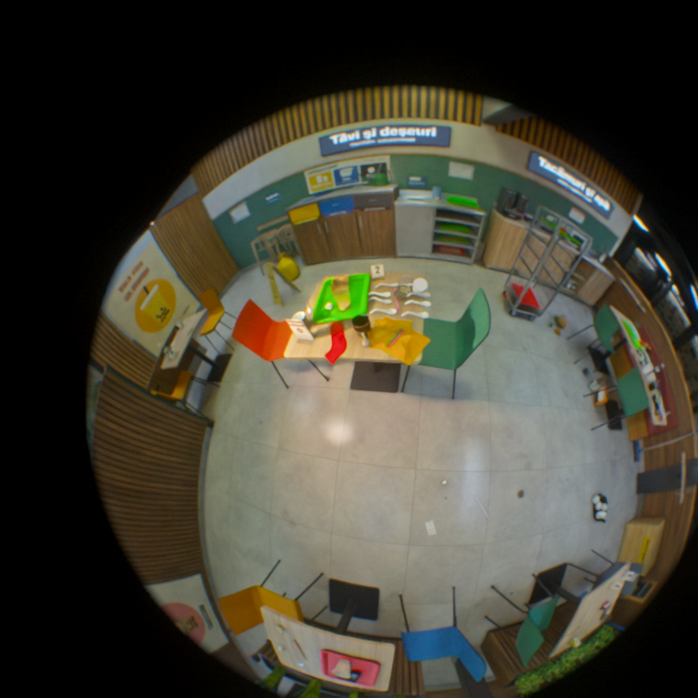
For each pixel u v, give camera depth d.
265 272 2.409
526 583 0.926
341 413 1.480
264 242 1.970
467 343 1.056
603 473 1.219
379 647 0.337
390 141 0.705
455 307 1.887
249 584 0.854
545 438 1.389
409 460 1.356
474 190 1.365
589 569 0.821
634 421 1.255
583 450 1.328
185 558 0.516
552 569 0.928
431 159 0.989
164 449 0.716
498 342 1.728
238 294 2.240
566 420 1.441
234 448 1.353
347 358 0.803
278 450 1.366
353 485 1.291
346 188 1.442
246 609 0.398
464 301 1.928
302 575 0.994
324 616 0.836
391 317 0.876
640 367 0.846
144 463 0.438
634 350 0.918
